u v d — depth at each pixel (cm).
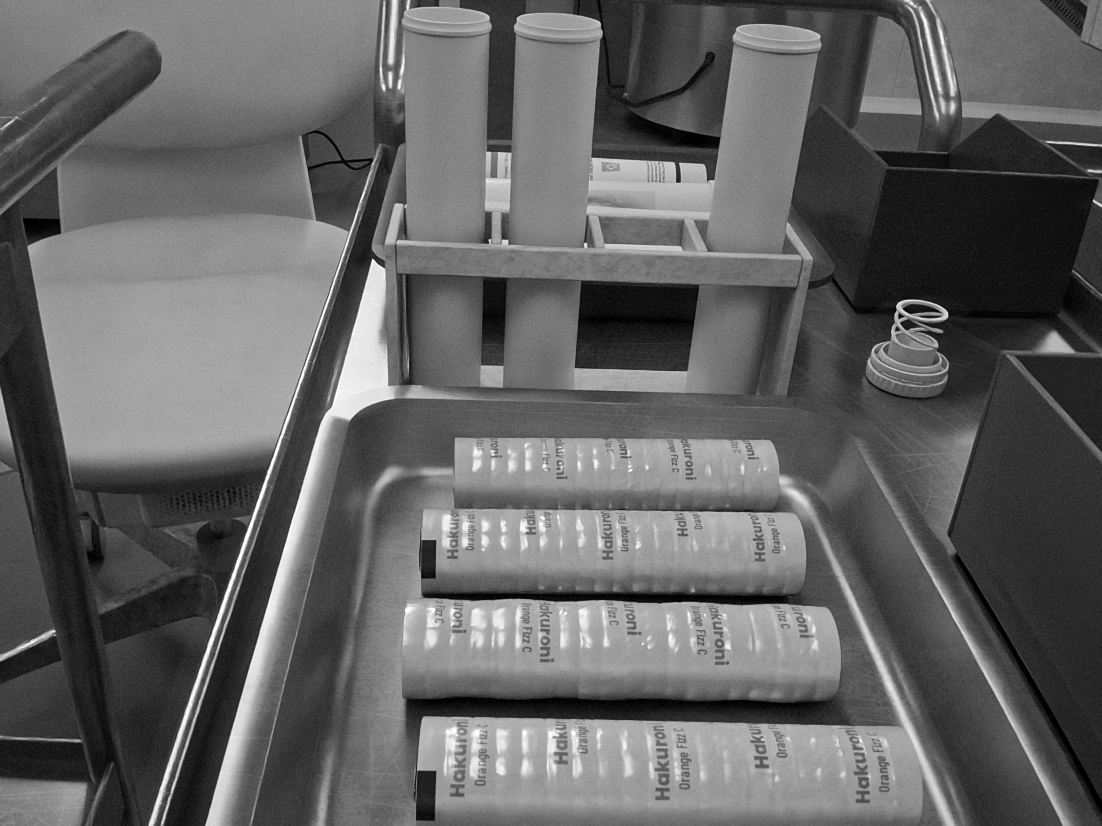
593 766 23.6
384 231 50.5
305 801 24.8
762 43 35.4
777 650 27.5
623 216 41.2
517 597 32.2
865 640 31.5
